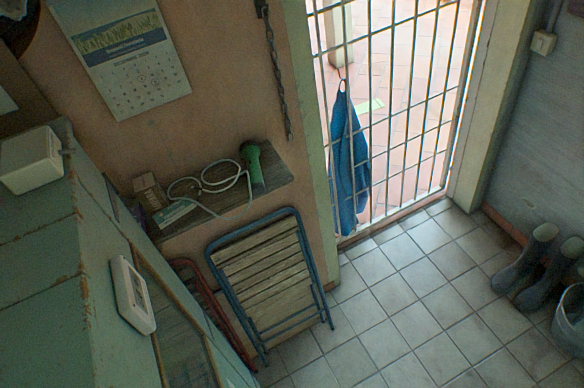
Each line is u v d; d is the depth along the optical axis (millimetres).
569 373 1775
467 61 1835
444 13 4126
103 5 843
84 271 448
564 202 1826
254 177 1147
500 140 2021
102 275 532
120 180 1160
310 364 1981
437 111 3110
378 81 3489
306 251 1715
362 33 4090
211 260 1522
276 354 2040
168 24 941
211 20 980
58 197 534
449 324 2008
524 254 1980
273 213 1534
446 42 3750
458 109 2046
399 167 2776
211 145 1226
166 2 908
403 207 2449
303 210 1648
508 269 2079
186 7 934
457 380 1830
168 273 963
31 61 861
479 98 1913
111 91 969
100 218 640
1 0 768
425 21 4070
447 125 2987
